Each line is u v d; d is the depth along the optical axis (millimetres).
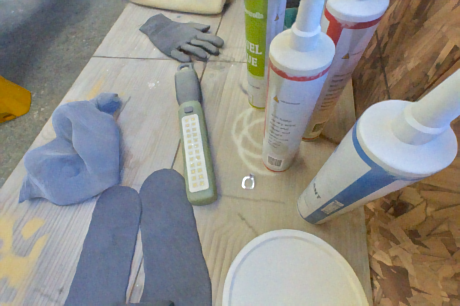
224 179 339
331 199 187
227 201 322
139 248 304
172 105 421
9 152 1629
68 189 327
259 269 161
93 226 323
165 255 293
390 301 225
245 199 320
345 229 286
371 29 179
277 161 292
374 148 114
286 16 471
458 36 180
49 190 319
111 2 2529
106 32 2246
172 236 305
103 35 2226
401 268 214
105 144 345
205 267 282
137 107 429
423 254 189
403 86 247
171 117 408
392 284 225
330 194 183
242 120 387
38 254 315
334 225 290
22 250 321
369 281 257
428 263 182
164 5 567
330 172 169
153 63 487
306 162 337
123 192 343
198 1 536
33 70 2074
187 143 331
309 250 163
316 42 147
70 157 325
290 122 205
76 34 2289
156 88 448
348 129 356
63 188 324
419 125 100
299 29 139
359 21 170
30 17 2561
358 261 268
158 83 454
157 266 288
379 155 112
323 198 199
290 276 157
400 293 212
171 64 478
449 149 109
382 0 170
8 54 2245
